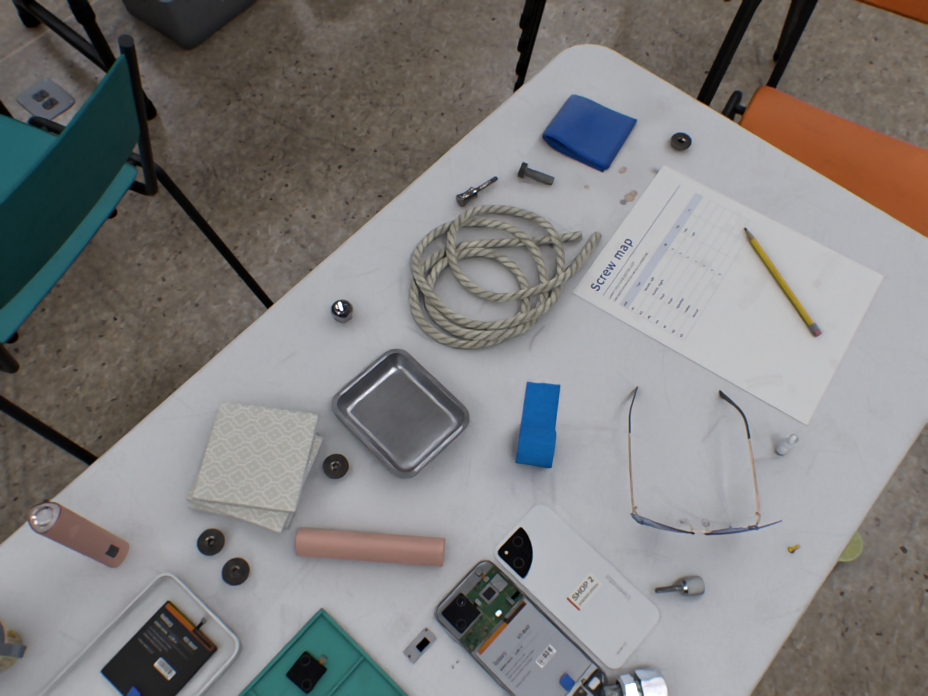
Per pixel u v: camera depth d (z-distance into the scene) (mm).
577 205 912
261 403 798
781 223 904
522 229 896
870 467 773
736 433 788
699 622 707
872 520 1498
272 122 1926
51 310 1685
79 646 693
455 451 777
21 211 899
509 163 939
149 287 1713
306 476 750
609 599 713
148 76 1990
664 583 722
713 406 801
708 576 725
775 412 799
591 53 1021
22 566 723
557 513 750
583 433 786
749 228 899
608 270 872
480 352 826
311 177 1852
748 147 953
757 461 775
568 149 944
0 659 655
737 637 701
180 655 682
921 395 809
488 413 795
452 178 928
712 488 762
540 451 742
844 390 810
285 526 734
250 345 827
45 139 1307
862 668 1380
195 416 791
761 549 736
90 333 1661
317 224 1792
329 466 760
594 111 963
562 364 820
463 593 714
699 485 764
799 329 841
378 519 746
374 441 776
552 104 981
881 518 1500
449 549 734
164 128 1914
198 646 686
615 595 715
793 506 755
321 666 681
